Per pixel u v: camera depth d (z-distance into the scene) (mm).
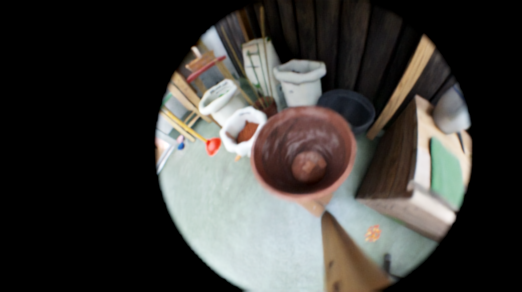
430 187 114
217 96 436
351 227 347
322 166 382
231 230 337
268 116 453
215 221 349
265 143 251
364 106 410
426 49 117
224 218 363
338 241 108
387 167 264
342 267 60
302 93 405
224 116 366
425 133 167
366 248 295
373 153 499
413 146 172
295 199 157
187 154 563
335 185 165
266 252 301
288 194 167
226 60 745
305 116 286
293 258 293
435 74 168
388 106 330
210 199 404
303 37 332
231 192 430
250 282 213
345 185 435
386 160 301
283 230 353
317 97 452
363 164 475
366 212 371
